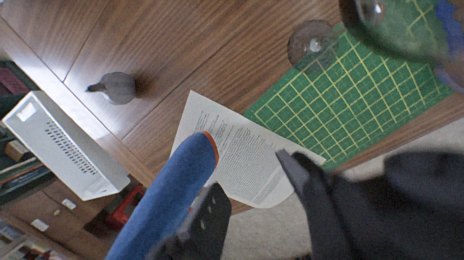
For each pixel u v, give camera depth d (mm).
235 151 252
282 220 1467
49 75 226
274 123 221
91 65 212
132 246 83
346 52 170
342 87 188
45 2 177
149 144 267
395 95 184
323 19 161
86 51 203
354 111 200
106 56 204
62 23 188
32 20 189
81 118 259
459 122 867
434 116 193
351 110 200
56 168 682
